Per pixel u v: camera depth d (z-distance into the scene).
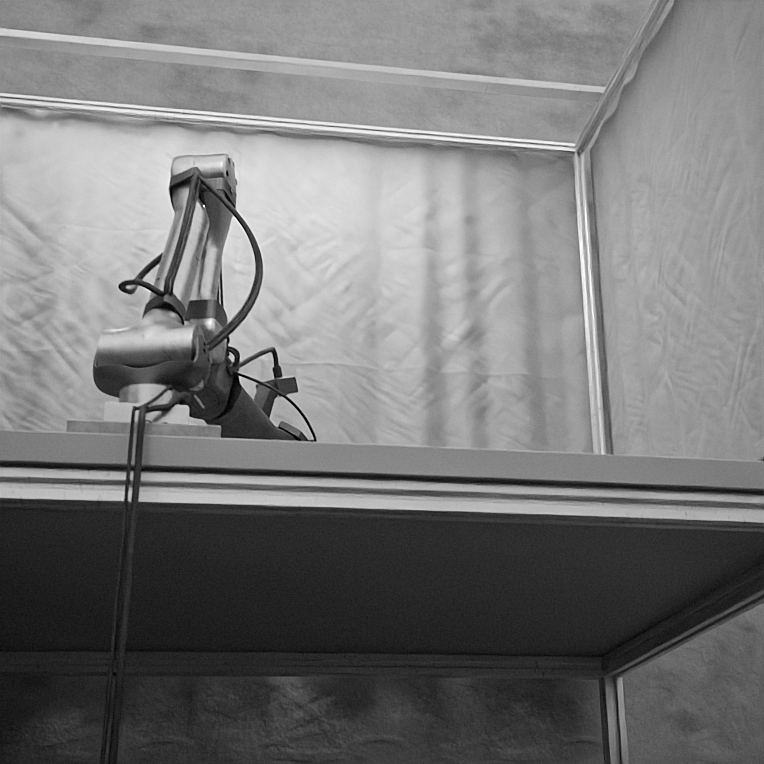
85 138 2.733
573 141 2.988
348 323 2.669
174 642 2.224
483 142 2.869
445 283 2.761
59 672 2.248
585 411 2.690
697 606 2.007
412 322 2.697
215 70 2.890
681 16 2.411
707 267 2.219
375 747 2.377
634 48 2.564
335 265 2.713
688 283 2.298
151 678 2.356
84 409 2.509
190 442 1.388
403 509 1.412
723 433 2.121
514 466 1.445
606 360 2.718
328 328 2.655
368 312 2.698
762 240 1.985
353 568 1.788
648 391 2.441
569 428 2.679
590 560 1.774
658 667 2.531
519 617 2.103
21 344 2.541
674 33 2.456
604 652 2.395
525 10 3.113
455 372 2.681
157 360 1.479
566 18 3.126
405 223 2.795
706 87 2.271
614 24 3.145
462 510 1.424
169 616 2.037
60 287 2.589
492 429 2.650
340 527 1.600
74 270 2.613
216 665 2.299
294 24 2.977
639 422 2.522
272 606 1.991
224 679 2.377
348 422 2.586
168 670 2.281
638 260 2.549
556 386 2.713
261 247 2.698
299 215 2.758
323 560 1.745
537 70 3.049
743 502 1.491
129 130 2.769
